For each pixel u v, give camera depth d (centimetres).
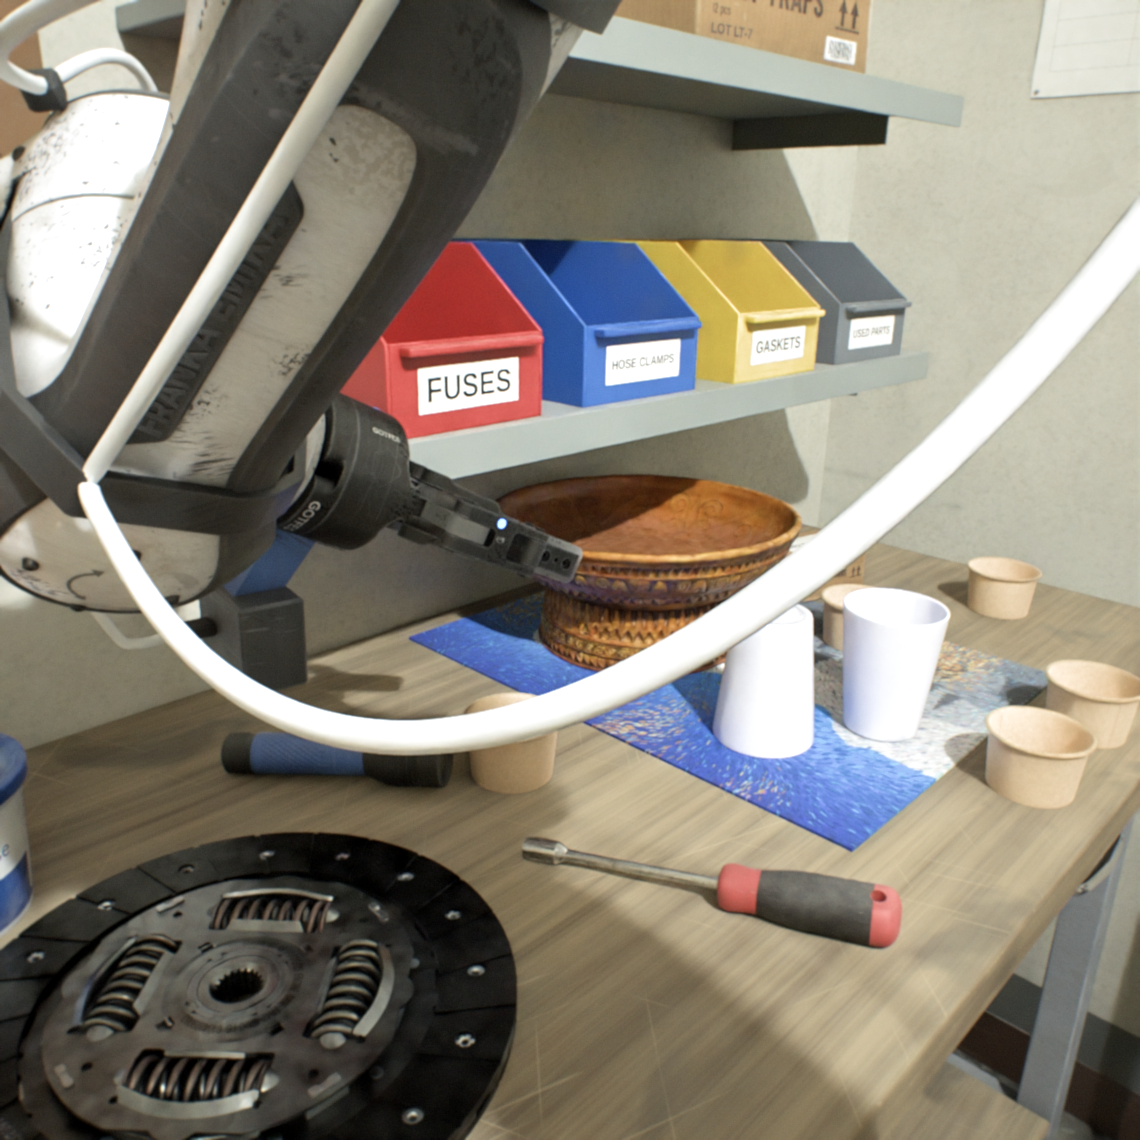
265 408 25.9
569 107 98.5
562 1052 48.5
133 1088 43.3
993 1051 155.9
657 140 108.8
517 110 20.2
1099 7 114.2
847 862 63.4
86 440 25.8
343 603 93.4
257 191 19.3
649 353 80.2
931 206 133.0
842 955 55.3
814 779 72.3
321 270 22.3
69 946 52.6
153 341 23.2
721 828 66.7
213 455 27.0
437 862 60.0
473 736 13.6
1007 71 122.7
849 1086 46.9
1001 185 126.2
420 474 54.2
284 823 66.3
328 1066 44.8
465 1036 47.6
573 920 57.6
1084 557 129.5
